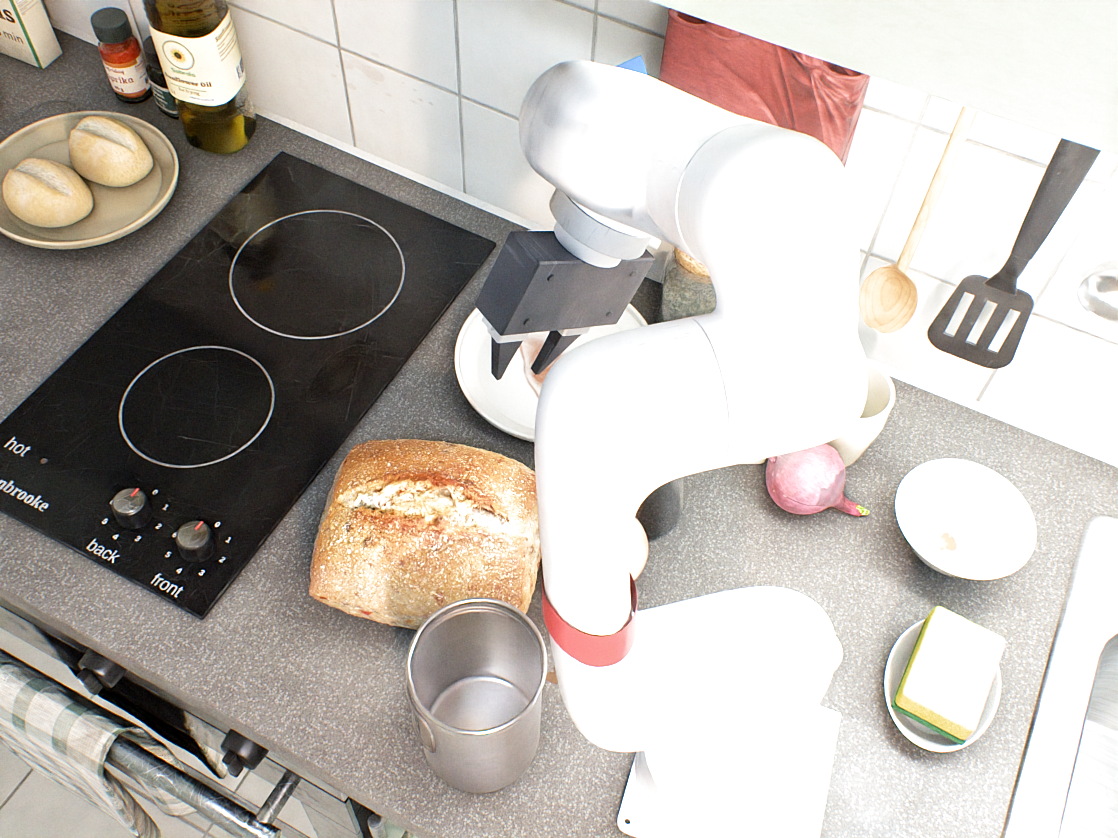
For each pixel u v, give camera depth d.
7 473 1.025
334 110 1.269
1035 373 1.053
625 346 0.544
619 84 0.625
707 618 0.663
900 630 0.972
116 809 1.140
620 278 0.826
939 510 1.023
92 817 1.736
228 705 0.912
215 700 0.914
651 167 0.614
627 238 0.756
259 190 1.251
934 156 0.935
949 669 0.893
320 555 0.923
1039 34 0.487
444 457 0.947
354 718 0.908
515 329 0.785
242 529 0.999
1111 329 0.978
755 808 0.804
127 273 1.179
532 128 0.696
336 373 1.105
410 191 1.269
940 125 0.912
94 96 1.339
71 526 0.996
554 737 0.905
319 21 1.176
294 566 0.986
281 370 1.105
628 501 0.552
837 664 0.942
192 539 0.964
